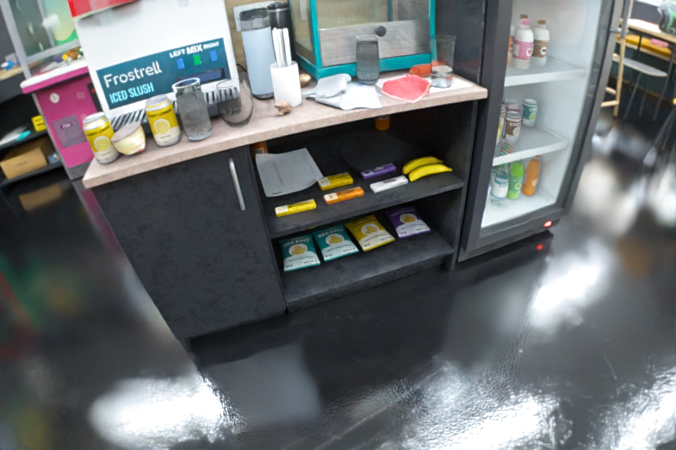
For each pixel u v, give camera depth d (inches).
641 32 94.07
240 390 44.92
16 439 37.72
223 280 43.40
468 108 42.34
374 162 53.42
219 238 39.81
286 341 50.62
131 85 35.55
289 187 50.11
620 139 90.60
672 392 36.32
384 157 54.37
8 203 91.15
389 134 60.60
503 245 59.92
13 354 49.26
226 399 43.95
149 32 33.18
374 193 47.42
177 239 38.07
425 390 43.10
